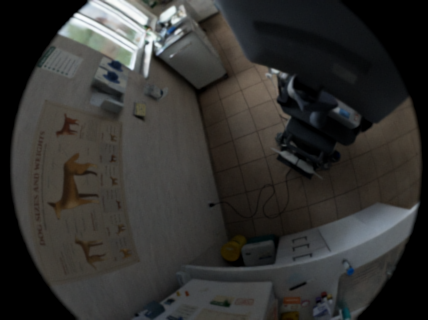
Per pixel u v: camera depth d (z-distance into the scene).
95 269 0.365
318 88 0.333
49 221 0.265
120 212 0.603
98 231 0.461
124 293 0.417
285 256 0.852
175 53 1.143
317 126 0.633
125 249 0.546
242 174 1.565
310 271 0.477
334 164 1.126
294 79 0.361
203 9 2.027
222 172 1.675
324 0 0.075
